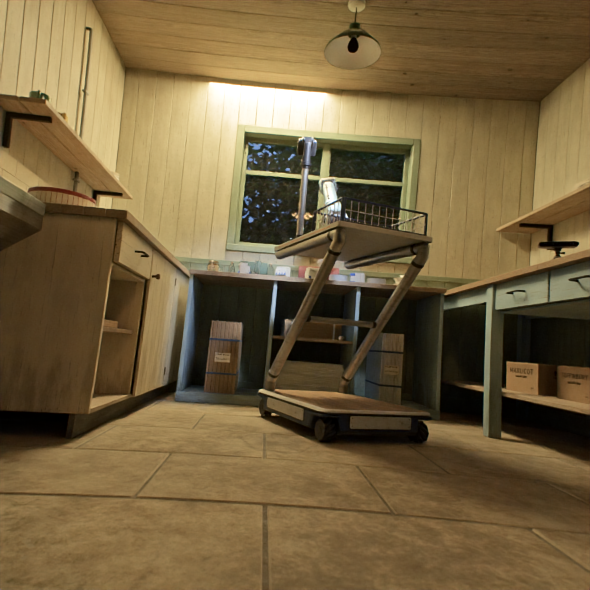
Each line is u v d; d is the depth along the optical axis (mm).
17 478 1229
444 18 2845
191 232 3460
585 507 1368
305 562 856
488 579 862
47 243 1762
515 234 3536
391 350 2974
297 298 3432
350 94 3615
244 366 3366
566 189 3193
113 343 2212
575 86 3253
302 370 2962
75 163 2651
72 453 1495
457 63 3240
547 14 2790
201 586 754
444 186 3561
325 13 2858
